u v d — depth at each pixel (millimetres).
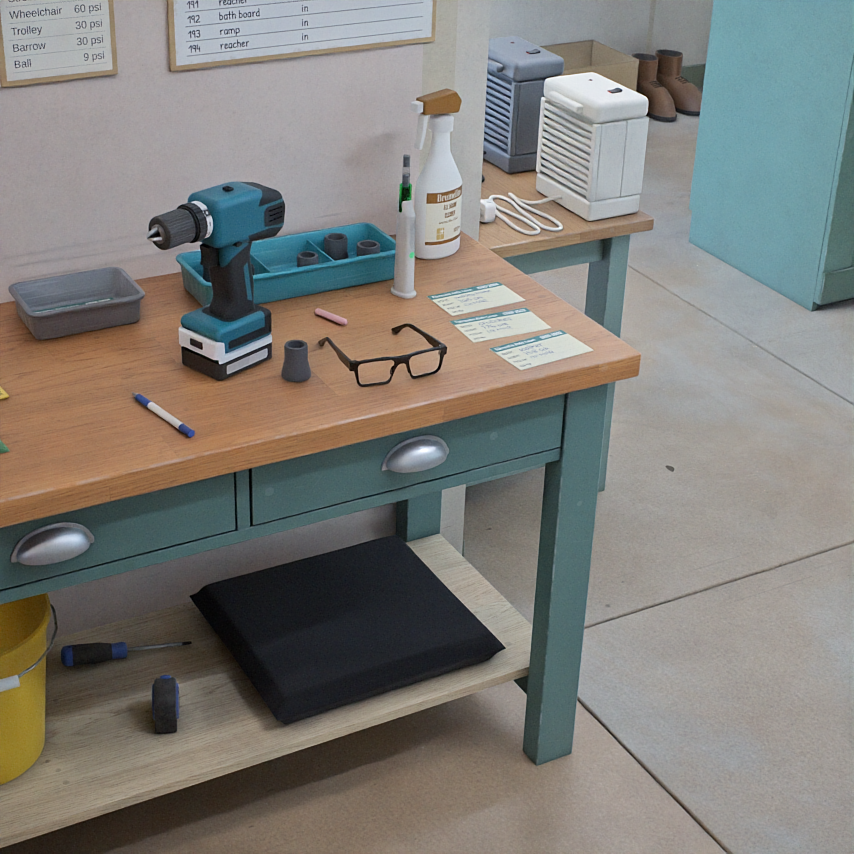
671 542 3149
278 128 2394
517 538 3144
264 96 2359
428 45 2458
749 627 2904
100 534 1944
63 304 2282
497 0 5350
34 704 2208
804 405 3689
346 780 2504
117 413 2008
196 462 1925
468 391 2093
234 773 2510
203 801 2452
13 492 1832
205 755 2292
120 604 2640
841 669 2801
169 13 2222
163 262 2398
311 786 2490
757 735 2634
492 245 2861
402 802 2464
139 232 2356
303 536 2769
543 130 3049
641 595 2983
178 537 2004
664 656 2818
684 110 5629
